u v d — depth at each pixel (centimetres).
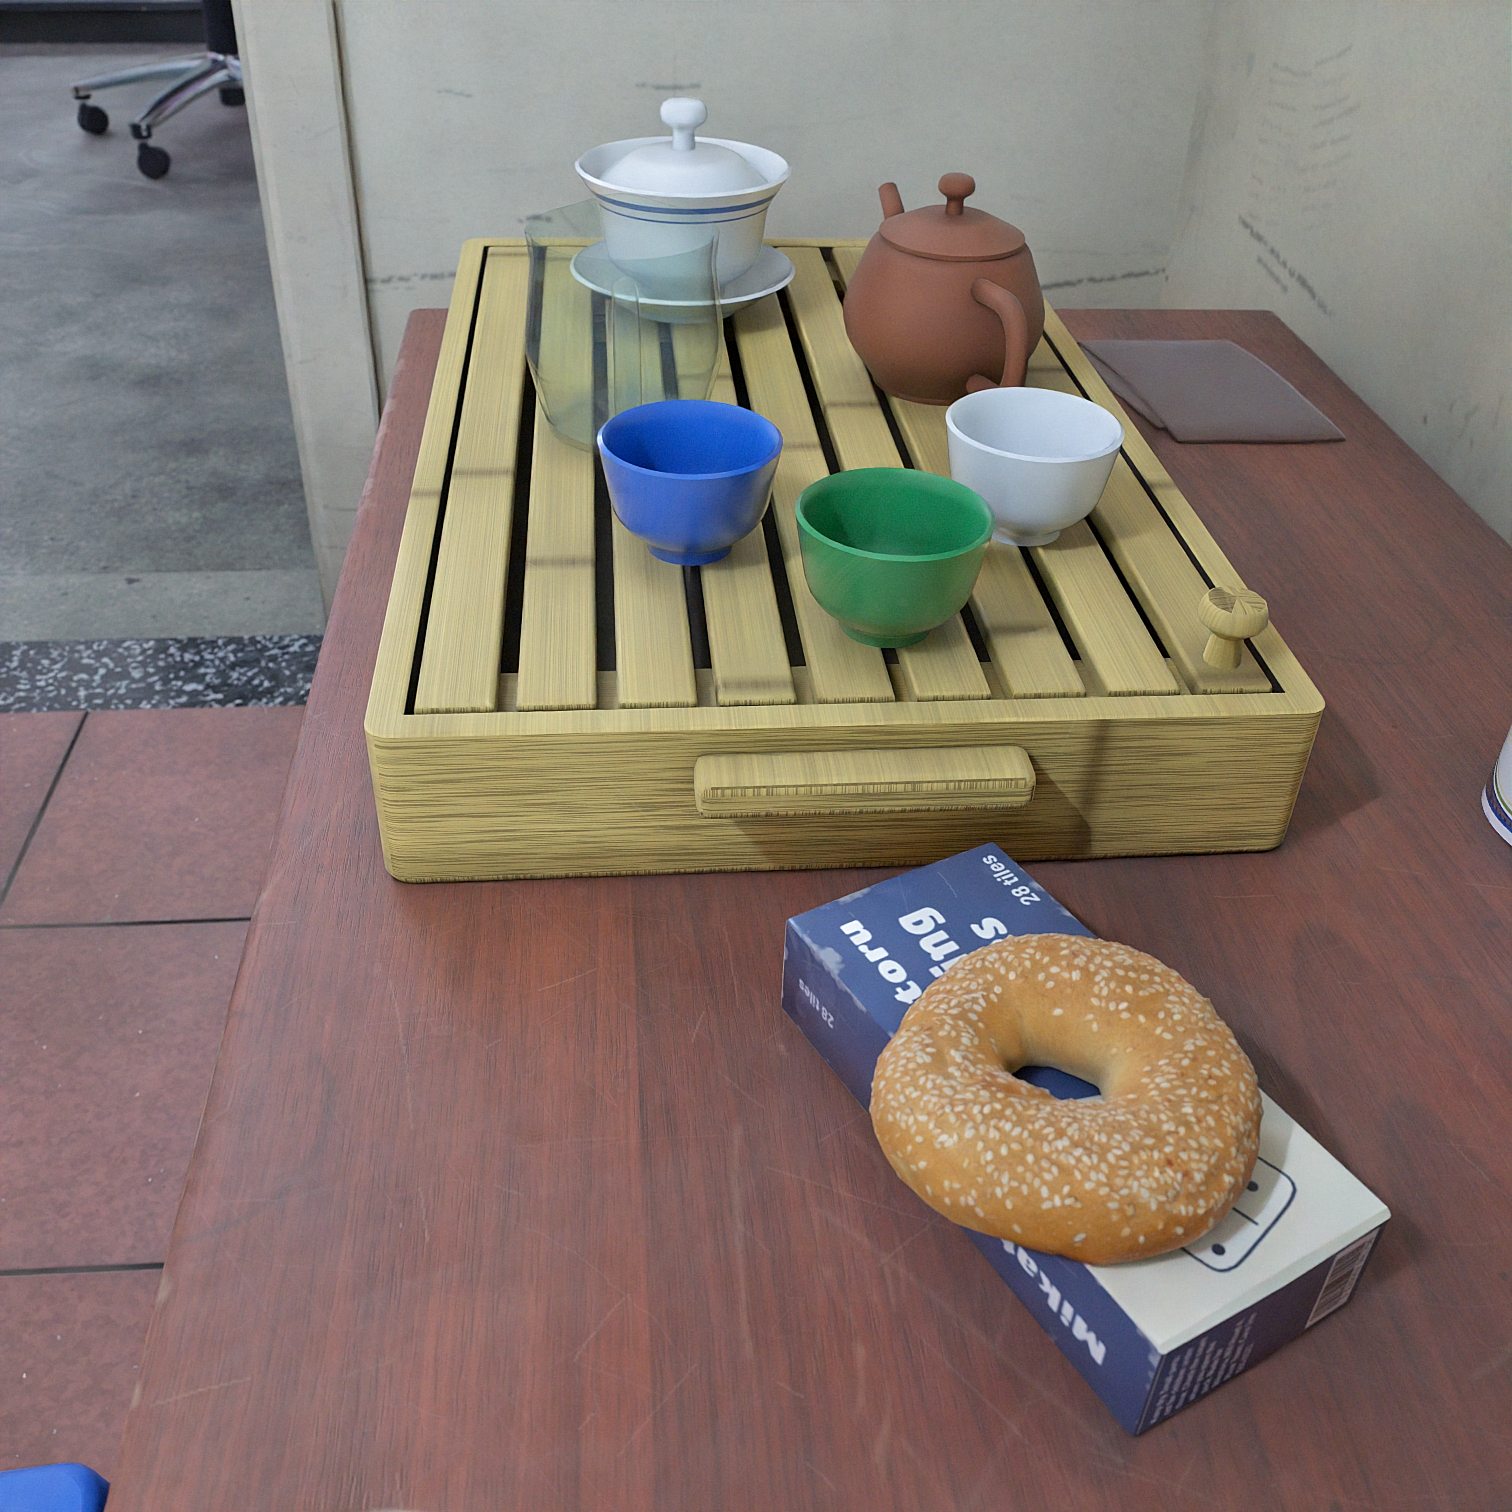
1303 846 49.8
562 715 44.2
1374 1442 32.9
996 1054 34.8
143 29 347.2
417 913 45.7
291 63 102.1
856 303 62.0
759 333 69.3
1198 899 47.5
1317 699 46.3
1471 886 48.4
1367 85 85.5
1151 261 117.4
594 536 53.4
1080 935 40.8
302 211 107.9
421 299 113.8
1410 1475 32.3
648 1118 39.7
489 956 44.3
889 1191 38.1
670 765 44.7
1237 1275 32.2
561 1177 38.0
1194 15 106.8
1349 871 48.8
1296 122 94.5
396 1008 42.5
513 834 45.7
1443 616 62.3
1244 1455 32.6
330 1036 41.6
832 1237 36.9
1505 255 72.8
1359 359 87.7
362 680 55.7
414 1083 40.3
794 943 41.0
